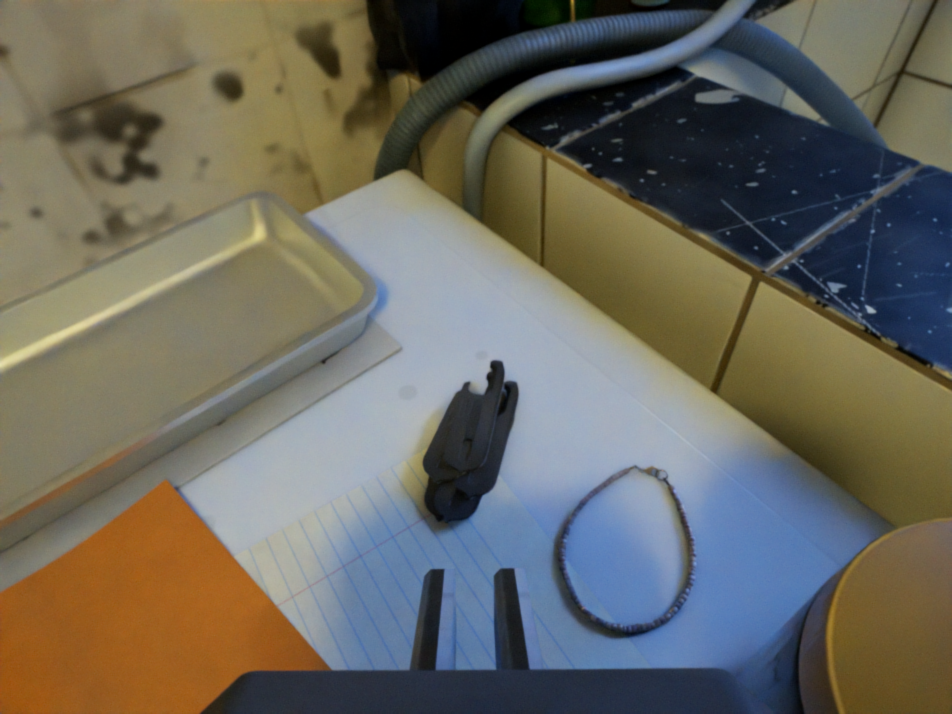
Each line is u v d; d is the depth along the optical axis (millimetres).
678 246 326
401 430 294
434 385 310
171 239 356
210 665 230
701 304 334
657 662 220
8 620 239
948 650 133
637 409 292
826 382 292
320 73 454
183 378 318
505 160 414
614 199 348
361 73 474
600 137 376
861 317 266
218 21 393
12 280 410
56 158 384
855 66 628
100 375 324
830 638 136
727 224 314
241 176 465
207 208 463
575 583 240
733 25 435
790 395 314
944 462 263
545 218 412
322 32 437
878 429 281
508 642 141
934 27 659
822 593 154
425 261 373
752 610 229
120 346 337
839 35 571
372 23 442
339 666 227
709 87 406
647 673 113
